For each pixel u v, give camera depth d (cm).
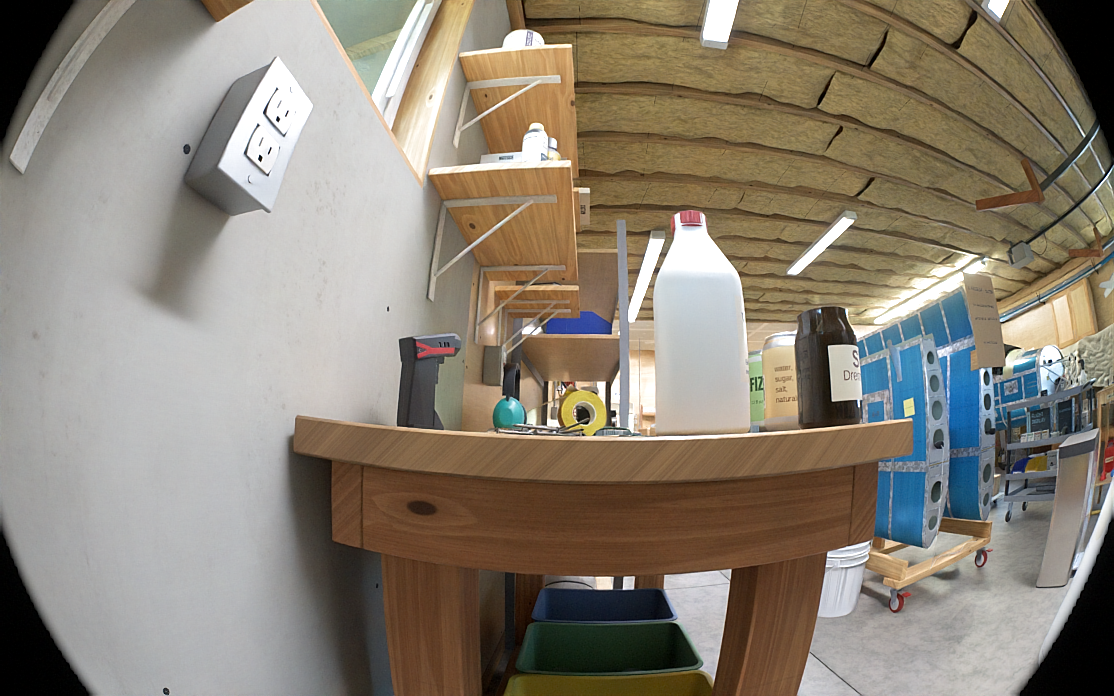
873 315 493.7
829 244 322.5
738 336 38.6
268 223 31.1
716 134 208.3
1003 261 260.4
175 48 14.2
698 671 60.0
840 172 218.6
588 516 33.7
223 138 19.9
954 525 133.4
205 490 22.3
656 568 32.0
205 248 23.4
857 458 29.7
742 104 179.0
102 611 7.7
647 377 1278.1
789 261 363.3
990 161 142.8
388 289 58.4
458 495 34.8
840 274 380.3
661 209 295.8
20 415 5.5
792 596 32.8
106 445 13.2
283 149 25.6
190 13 13.8
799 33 125.1
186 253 21.3
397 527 34.4
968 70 93.5
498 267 111.5
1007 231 203.2
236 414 27.4
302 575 32.9
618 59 162.3
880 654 79.5
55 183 7.5
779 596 33.0
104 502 11.9
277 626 26.5
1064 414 98.9
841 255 336.3
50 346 8.9
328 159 39.6
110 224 13.4
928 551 155.9
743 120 191.4
